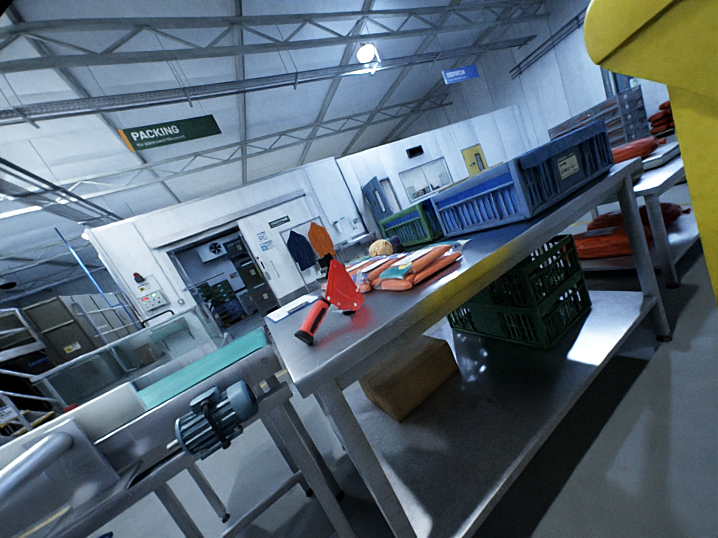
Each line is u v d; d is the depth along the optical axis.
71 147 5.909
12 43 3.722
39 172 6.250
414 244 1.386
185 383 0.703
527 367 1.075
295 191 6.217
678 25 0.472
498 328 1.302
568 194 0.924
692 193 0.570
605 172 1.035
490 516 0.866
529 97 9.556
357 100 9.383
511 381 1.042
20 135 5.153
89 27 3.709
